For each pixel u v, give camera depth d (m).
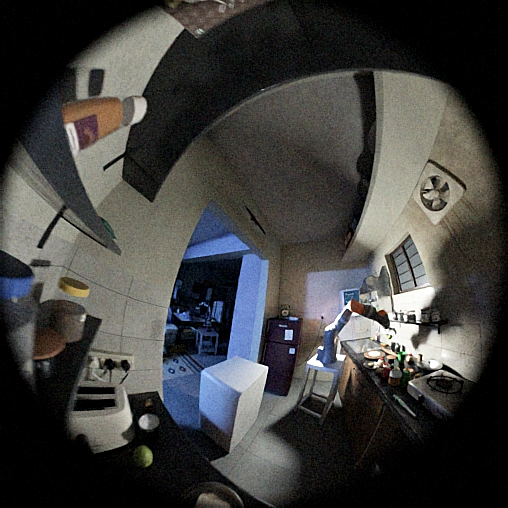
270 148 0.847
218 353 1.853
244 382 0.416
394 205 0.402
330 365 0.538
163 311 0.394
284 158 0.926
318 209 1.476
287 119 0.522
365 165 0.604
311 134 0.596
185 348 1.492
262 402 0.542
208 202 0.780
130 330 0.211
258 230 1.515
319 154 0.763
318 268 1.931
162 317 0.378
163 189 0.448
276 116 0.515
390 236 0.639
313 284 1.847
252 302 1.567
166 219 0.481
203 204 0.734
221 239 2.428
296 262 2.245
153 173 0.240
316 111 0.365
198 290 4.493
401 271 0.511
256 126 0.638
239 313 1.574
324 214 1.530
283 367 0.929
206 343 1.873
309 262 2.090
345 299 1.247
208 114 0.114
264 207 1.672
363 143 0.413
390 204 0.423
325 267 1.859
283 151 0.852
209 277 5.434
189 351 1.540
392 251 0.677
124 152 0.120
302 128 0.568
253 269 1.848
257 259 1.904
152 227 0.407
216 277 5.870
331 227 1.749
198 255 2.669
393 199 0.371
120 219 0.250
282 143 0.770
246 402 0.298
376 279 0.874
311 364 0.655
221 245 2.319
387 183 0.315
